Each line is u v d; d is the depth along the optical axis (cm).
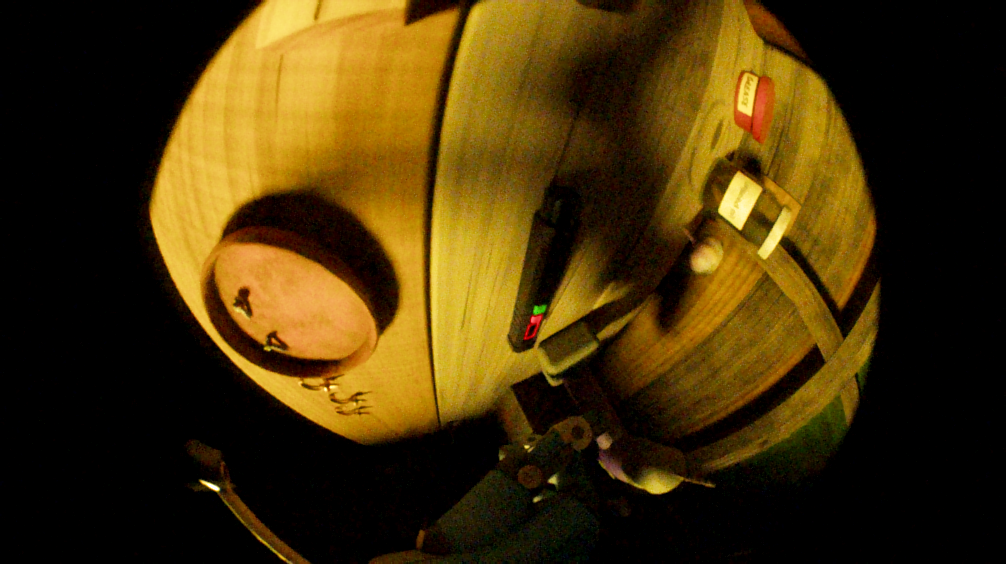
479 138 7.7
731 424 20.9
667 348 36.6
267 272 5.9
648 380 40.2
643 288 30.4
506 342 21.1
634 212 15.6
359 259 8.7
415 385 19.7
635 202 14.8
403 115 5.8
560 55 6.0
